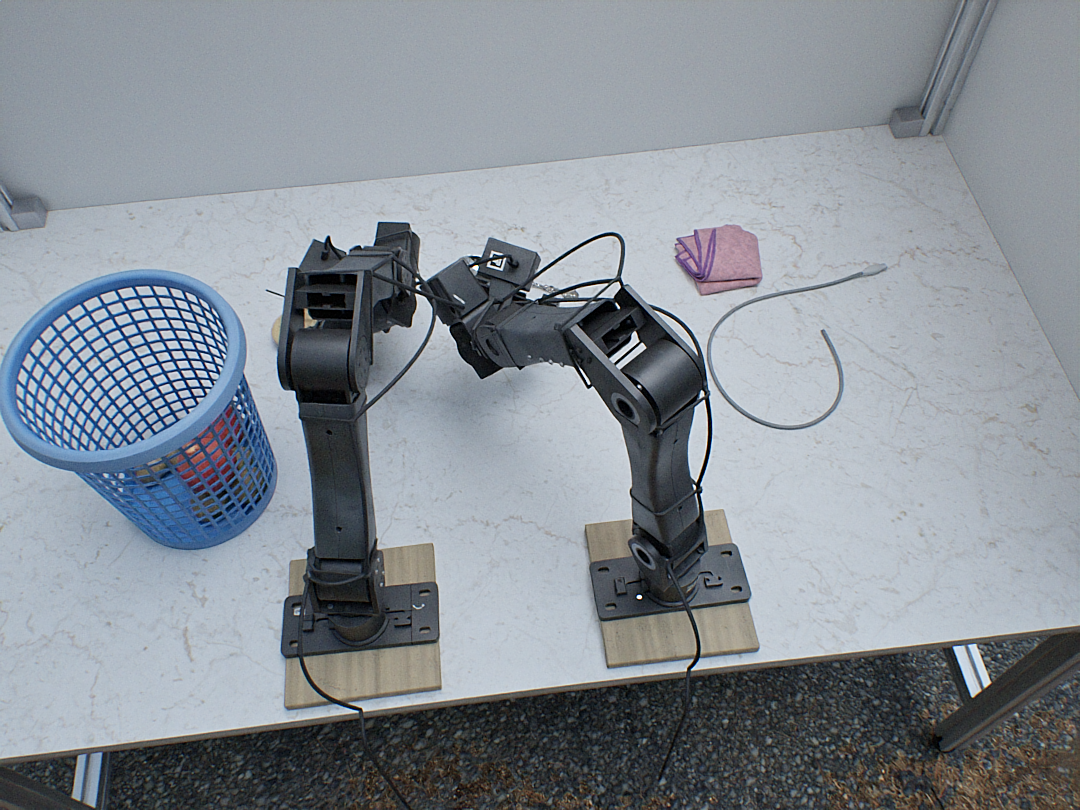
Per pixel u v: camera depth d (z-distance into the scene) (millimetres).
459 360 1390
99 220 1568
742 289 1447
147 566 1226
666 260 1485
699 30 1432
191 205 1581
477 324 1108
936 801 1749
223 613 1188
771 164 1593
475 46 1410
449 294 1106
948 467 1269
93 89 1399
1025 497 1242
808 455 1285
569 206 1556
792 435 1303
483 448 1306
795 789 1767
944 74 1508
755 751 1805
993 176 1472
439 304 1129
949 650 1701
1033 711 1831
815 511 1239
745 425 1314
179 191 1579
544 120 1539
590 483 1271
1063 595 1168
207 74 1399
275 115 1473
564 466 1286
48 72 1366
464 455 1301
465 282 1114
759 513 1240
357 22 1355
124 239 1543
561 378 1367
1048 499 1240
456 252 1508
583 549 1218
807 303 1428
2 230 1555
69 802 1487
